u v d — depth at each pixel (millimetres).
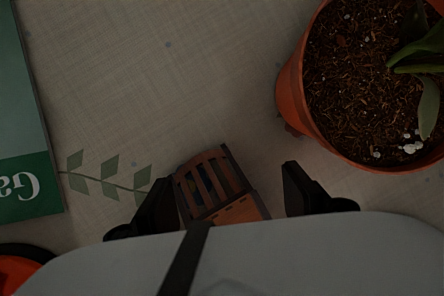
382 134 142
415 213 246
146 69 216
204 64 220
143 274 52
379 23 143
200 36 217
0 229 217
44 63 208
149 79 217
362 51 142
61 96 211
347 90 141
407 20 124
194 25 215
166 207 121
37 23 205
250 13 219
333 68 142
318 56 140
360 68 142
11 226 217
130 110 218
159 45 215
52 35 207
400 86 144
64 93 211
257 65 223
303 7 223
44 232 219
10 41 200
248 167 228
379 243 52
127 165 221
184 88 220
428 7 145
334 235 56
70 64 209
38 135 207
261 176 231
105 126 217
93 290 50
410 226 56
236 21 218
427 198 246
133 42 212
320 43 141
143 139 220
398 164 141
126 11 211
